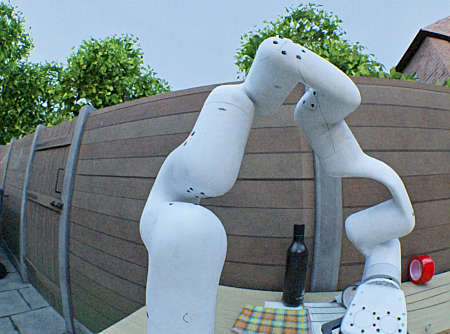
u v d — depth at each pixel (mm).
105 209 915
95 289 823
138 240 806
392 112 574
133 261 788
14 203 1486
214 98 265
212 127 240
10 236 1423
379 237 237
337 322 177
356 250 522
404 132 540
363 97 633
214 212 729
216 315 408
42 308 891
